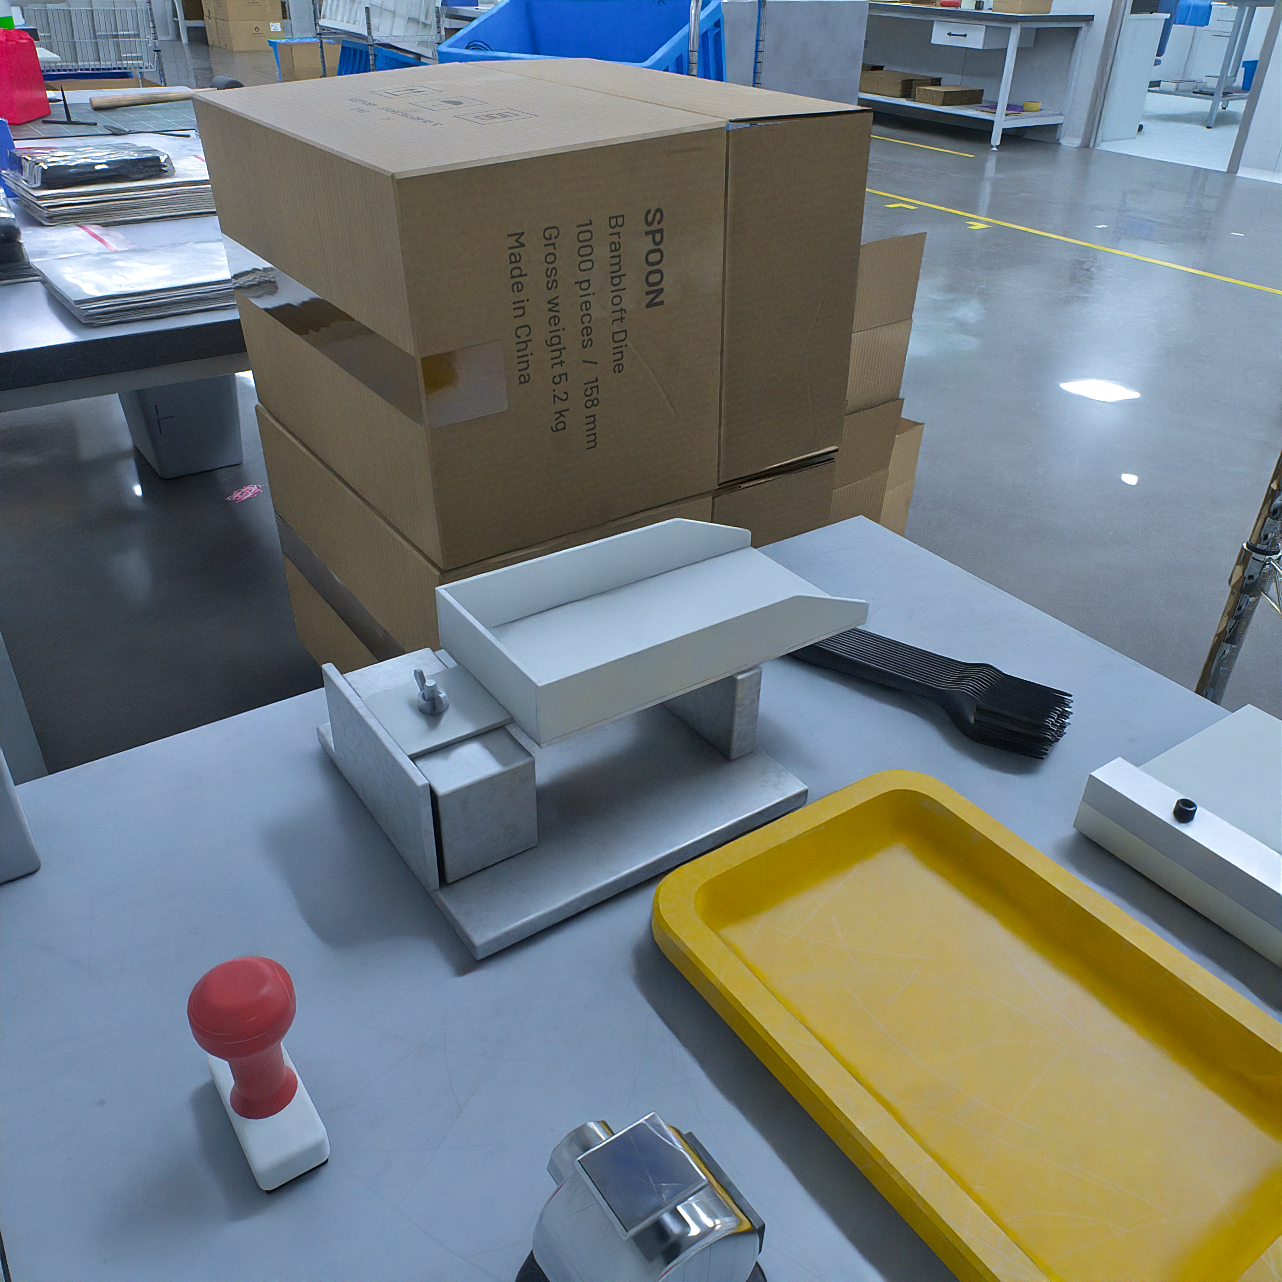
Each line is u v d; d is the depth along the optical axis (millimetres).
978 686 573
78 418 2875
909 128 7776
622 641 526
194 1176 364
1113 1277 340
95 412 2913
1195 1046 407
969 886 476
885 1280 342
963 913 466
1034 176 6294
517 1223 354
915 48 8119
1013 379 3338
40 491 2505
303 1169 361
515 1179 367
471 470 756
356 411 824
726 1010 406
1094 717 596
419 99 848
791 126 773
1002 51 7555
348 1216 355
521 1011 424
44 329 1102
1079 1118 386
